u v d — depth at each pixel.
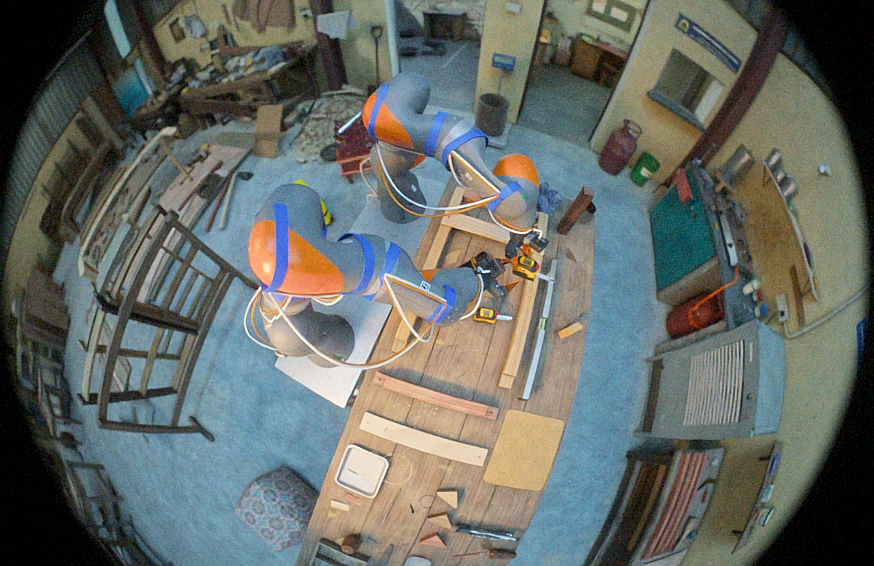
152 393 1.077
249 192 2.310
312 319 0.751
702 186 1.394
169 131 1.650
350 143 1.852
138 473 0.919
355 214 2.154
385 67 2.519
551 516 1.166
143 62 2.188
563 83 3.381
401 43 3.963
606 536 0.927
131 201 2.417
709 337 1.080
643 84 1.618
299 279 0.404
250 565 0.809
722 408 0.702
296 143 2.489
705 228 1.309
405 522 0.683
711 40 0.757
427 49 3.569
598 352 1.666
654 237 2.045
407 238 1.302
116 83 1.958
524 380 0.907
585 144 2.638
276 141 2.425
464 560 0.597
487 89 2.447
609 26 2.767
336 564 0.545
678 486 0.705
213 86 2.119
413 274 0.569
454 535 0.657
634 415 1.439
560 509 1.185
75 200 1.963
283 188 0.432
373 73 2.627
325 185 2.303
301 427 1.447
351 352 1.059
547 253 1.153
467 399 0.897
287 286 0.404
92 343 0.511
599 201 2.262
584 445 1.385
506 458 0.793
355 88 2.691
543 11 1.563
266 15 1.868
